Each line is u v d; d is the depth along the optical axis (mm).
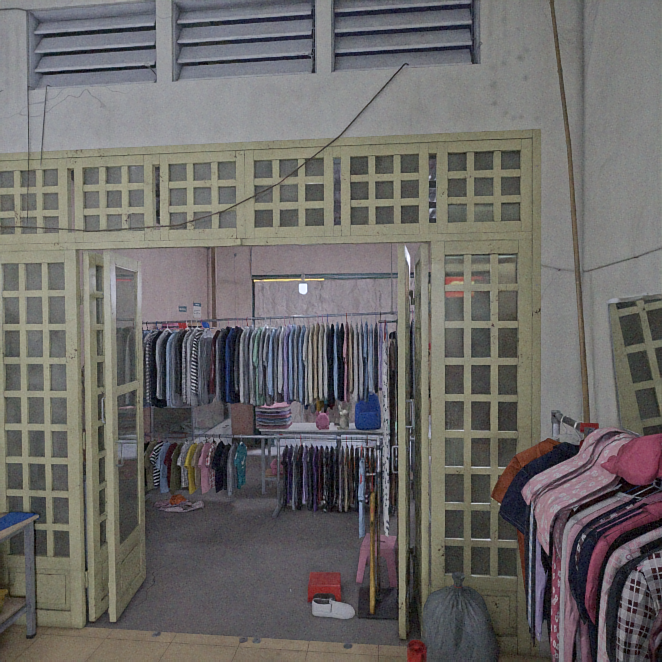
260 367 4554
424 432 2737
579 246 2581
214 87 2758
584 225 2557
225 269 7228
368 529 4310
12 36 2873
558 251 2592
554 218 2591
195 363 4631
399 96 2658
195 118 2773
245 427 7248
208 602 3185
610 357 2278
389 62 2736
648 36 1943
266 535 4199
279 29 2792
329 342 4487
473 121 2622
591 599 1310
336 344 4492
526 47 2586
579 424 1933
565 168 2580
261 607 3125
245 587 3366
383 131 2670
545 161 2589
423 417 2735
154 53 2886
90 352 2927
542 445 2085
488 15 2602
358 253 7029
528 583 1863
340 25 2757
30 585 2810
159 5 2780
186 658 2647
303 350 4508
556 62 2573
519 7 2586
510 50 2595
